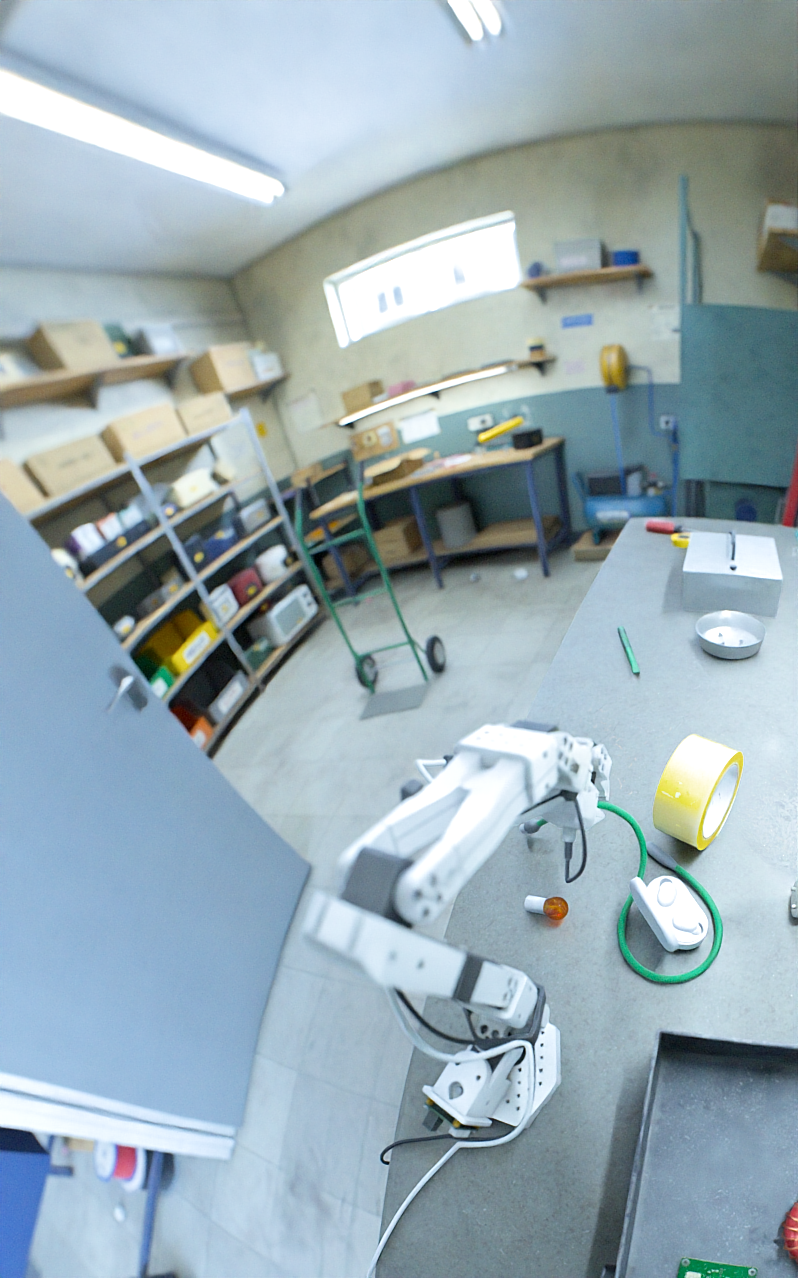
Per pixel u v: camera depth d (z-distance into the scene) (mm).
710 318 1041
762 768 536
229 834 1057
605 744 559
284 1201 902
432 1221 300
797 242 697
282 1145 990
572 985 409
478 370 1541
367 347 1334
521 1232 302
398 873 169
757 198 734
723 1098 356
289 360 1219
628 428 2123
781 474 1702
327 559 2598
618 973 414
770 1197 315
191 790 881
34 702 338
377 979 152
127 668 572
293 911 1384
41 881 405
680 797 404
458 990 210
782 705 597
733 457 1658
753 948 425
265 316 898
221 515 1552
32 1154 360
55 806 432
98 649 469
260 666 2179
